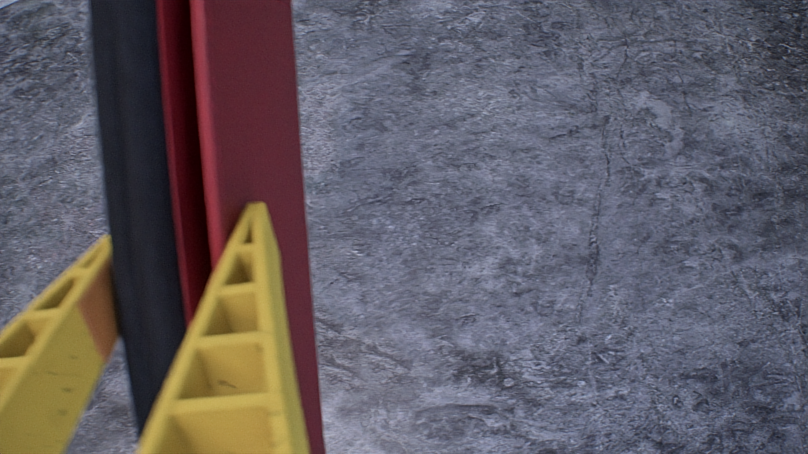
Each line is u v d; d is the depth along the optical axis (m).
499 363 0.515
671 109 0.558
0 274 0.610
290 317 0.210
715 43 0.571
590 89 0.575
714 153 0.540
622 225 0.533
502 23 0.609
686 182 0.536
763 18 0.572
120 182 0.144
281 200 0.204
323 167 0.590
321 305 0.551
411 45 0.616
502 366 0.514
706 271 0.511
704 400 0.481
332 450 0.513
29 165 0.644
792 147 0.530
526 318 0.522
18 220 0.625
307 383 0.229
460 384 0.514
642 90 0.567
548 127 0.570
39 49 0.692
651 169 0.544
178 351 0.153
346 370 0.531
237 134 0.164
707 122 0.549
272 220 0.194
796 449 0.457
